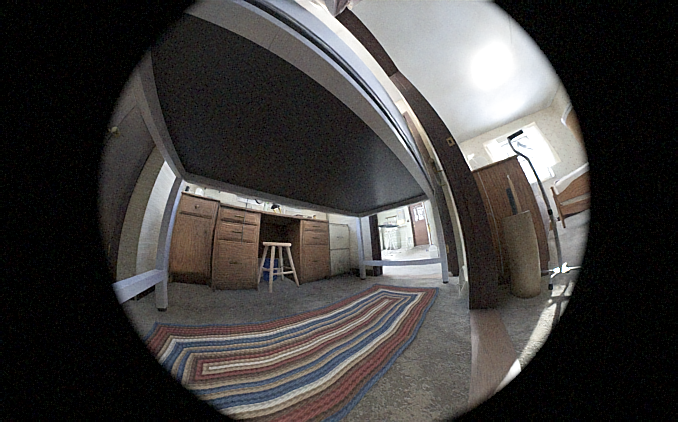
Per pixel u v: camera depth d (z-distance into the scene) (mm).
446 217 991
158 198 380
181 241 576
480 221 426
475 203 458
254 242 956
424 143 1282
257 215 1033
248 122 316
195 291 489
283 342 313
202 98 190
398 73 956
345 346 319
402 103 1585
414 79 1282
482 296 317
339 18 510
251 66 172
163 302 191
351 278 1390
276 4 85
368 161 579
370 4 489
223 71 156
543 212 431
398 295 746
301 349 290
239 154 442
